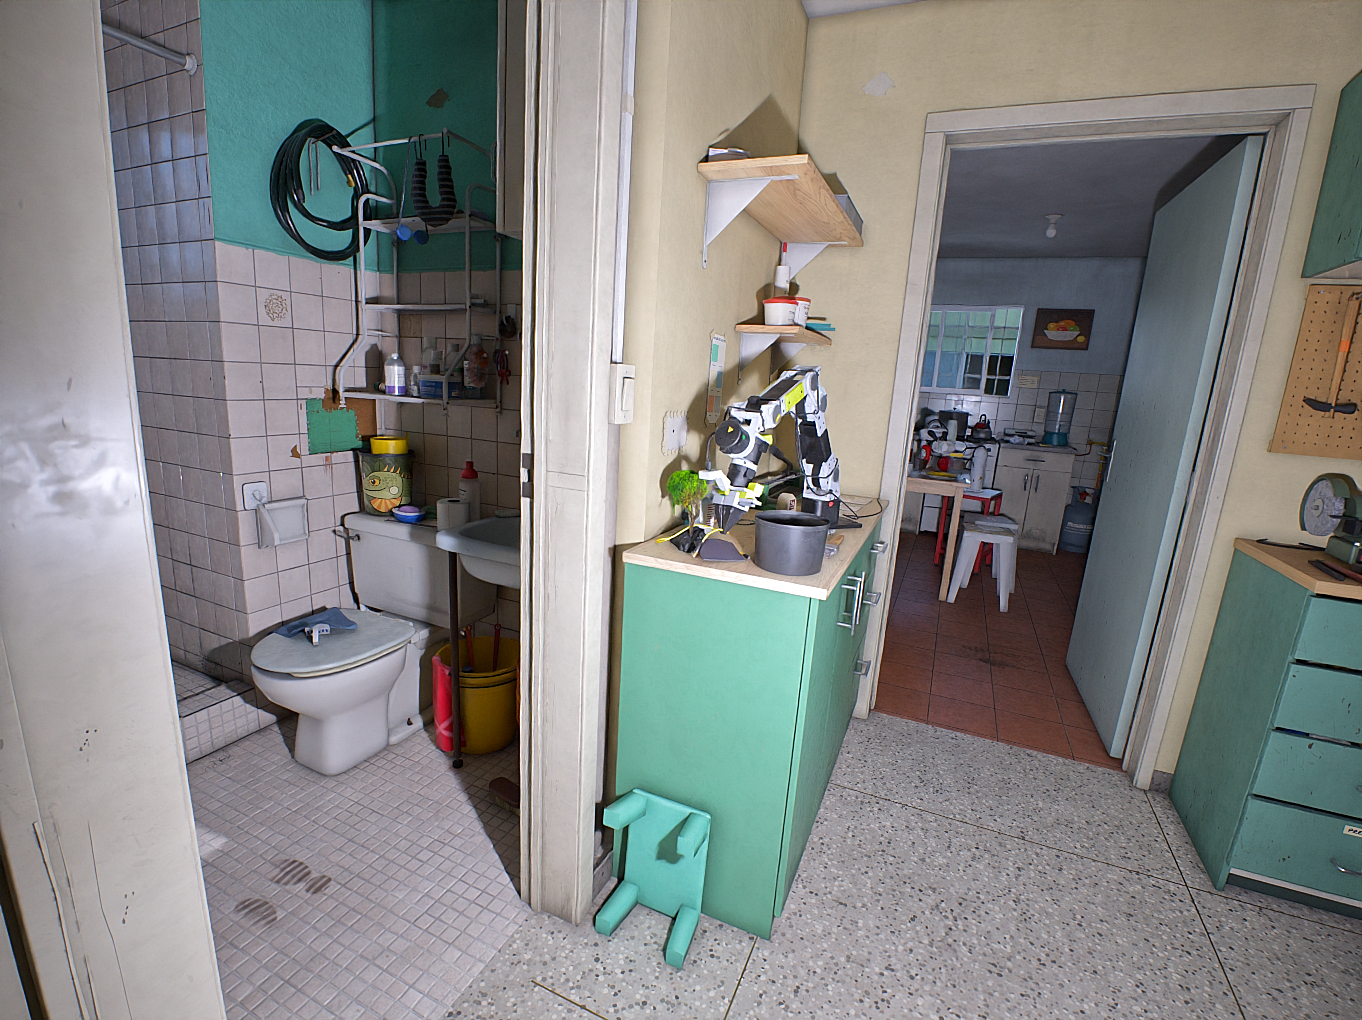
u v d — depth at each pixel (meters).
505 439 2.162
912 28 1.949
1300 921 1.521
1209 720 1.824
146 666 0.462
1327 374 1.668
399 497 2.226
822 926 1.463
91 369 0.406
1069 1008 1.281
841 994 1.295
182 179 1.773
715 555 1.344
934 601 3.837
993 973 1.358
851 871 1.640
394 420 2.364
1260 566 1.671
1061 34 1.795
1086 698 2.599
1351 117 1.503
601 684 1.553
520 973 1.302
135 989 0.481
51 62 0.362
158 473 2.086
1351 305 1.590
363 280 2.098
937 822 1.847
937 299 5.705
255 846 1.593
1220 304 1.876
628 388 1.232
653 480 1.482
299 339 2.038
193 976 0.523
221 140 1.737
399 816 1.744
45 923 0.411
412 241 2.186
